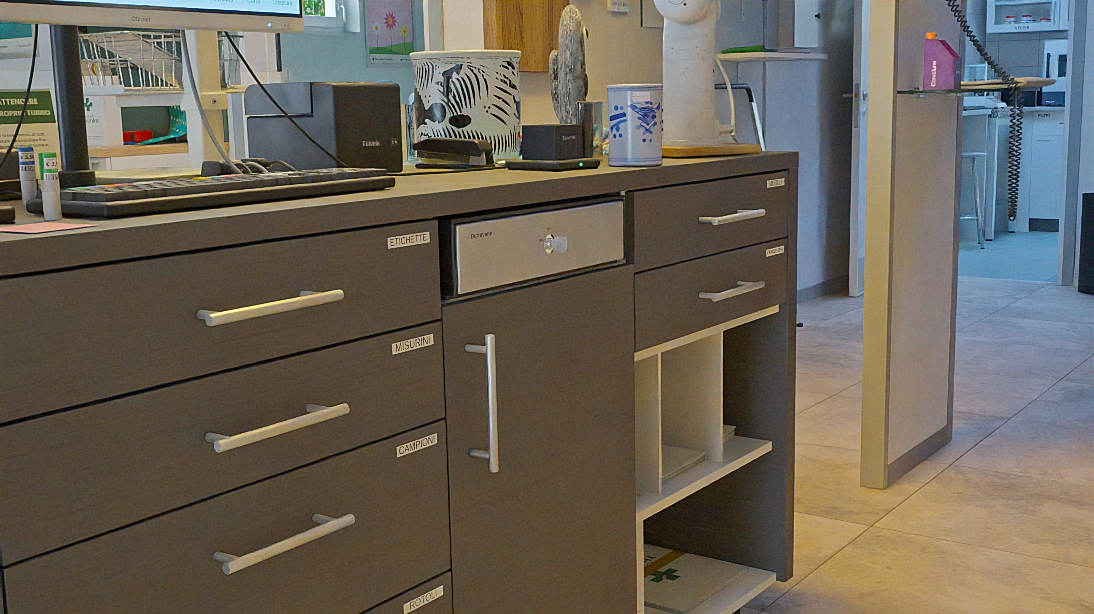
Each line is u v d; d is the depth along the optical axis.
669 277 2.017
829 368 4.732
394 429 1.503
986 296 6.288
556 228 1.743
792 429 2.459
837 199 6.516
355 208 1.416
